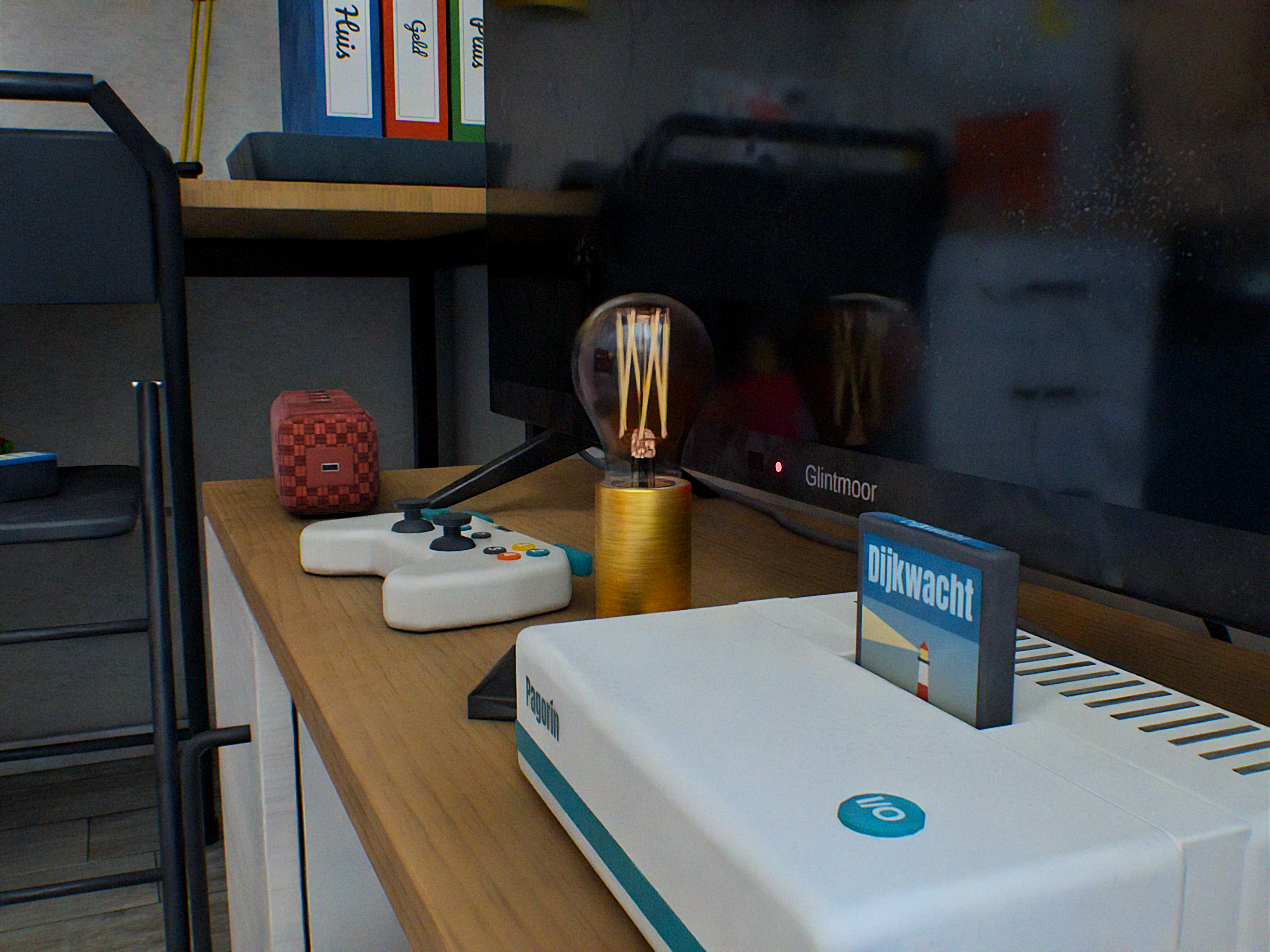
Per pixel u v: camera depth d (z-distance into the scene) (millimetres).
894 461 417
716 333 531
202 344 1610
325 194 1065
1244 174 280
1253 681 413
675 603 479
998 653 245
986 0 358
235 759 749
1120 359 319
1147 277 309
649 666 286
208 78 1568
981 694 249
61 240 962
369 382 1712
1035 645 301
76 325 1542
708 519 722
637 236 603
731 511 749
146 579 1005
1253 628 287
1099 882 186
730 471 528
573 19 664
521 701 318
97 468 1251
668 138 563
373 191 1082
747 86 493
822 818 202
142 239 984
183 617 1198
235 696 715
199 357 1611
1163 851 192
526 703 312
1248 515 286
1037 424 350
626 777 242
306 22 1371
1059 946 184
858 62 420
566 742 280
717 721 248
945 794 211
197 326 1604
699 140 535
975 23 363
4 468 1029
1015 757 228
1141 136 308
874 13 410
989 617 245
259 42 1589
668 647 301
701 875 208
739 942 194
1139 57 307
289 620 496
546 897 266
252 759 638
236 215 1120
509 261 794
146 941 1162
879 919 172
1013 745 235
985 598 246
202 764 1309
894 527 276
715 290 530
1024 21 344
